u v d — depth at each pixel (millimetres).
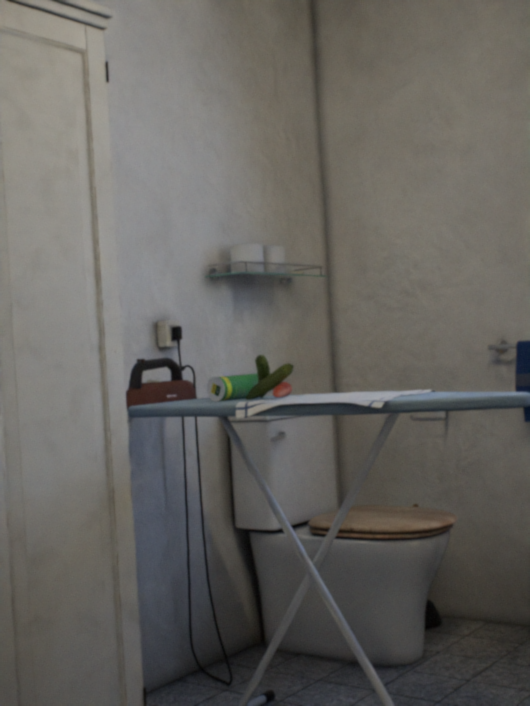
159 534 3045
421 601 3095
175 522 3106
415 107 3611
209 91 3340
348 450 3844
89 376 2273
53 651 2151
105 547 2292
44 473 2154
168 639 3055
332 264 3860
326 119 3850
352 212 3791
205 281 3277
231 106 3432
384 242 3711
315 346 3778
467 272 3510
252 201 3502
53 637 2152
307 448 3364
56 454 2183
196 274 3242
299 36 3791
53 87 2226
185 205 3215
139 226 3040
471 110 3480
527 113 3357
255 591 3414
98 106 2334
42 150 2192
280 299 3613
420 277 3625
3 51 2118
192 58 3277
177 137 3200
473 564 3538
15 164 2130
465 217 3506
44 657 2130
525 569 3422
